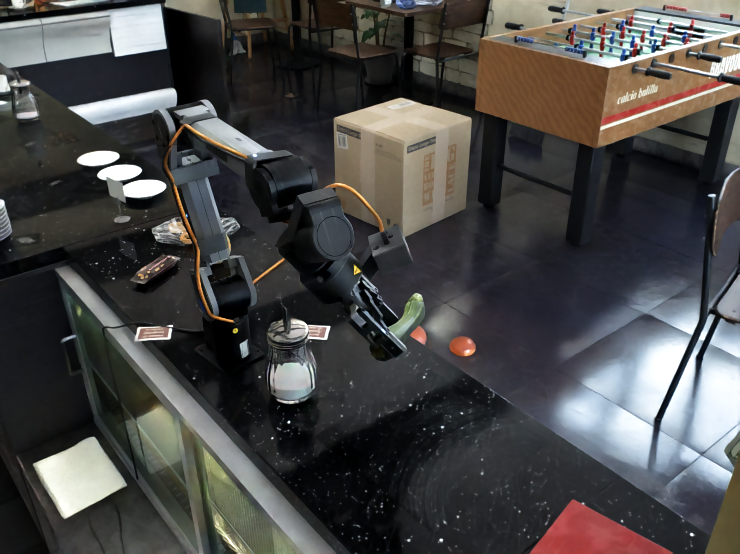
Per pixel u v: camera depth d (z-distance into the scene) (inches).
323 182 170.84
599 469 40.53
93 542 59.71
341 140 147.81
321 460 41.31
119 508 62.81
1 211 63.78
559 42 142.90
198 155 45.33
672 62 132.42
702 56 132.57
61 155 84.06
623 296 125.81
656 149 183.24
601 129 126.75
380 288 128.79
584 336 115.48
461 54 225.12
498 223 151.11
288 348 43.30
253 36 297.81
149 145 193.73
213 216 45.98
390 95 228.91
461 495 38.97
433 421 44.08
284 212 35.57
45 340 65.97
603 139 128.39
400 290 128.14
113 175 77.96
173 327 52.80
